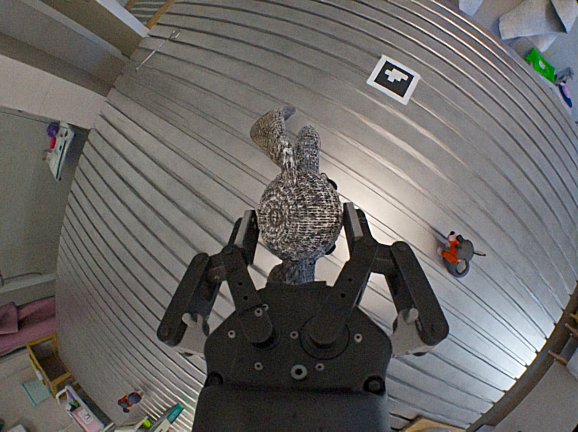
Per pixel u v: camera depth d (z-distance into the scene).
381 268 0.115
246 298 0.096
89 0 0.274
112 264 0.411
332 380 0.065
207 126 0.350
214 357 0.077
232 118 0.341
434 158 0.281
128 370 0.430
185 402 0.394
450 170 0.276
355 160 0.305
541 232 0.232
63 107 0.411
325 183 0.153
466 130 0.266
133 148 0.387
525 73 0.218
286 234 0.137
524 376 0.745
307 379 0.067
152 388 0.413
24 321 0.473
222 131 0.345
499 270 0.257
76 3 0.301
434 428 0.259
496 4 0.205
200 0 0.354
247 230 0.141
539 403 0.517
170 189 0.368
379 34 0.286
